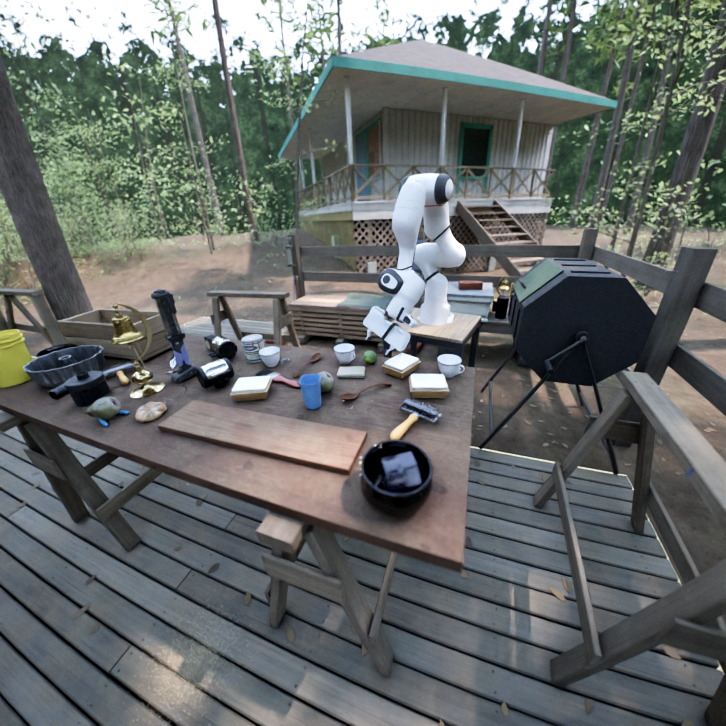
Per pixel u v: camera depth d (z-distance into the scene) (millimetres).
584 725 785
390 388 1029
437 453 741
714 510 618
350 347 1232
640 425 1134
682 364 1404
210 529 1395
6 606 1087
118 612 1082
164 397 1033
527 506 1440
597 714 802
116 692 876
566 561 1198
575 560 963
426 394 946
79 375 982
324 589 726
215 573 1213
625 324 1293
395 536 552
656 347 1486
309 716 834
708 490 644
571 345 1348
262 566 1235
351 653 967
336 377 1114
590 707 815
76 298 2924
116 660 950
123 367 1212
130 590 1153
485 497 1500
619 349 1344
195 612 1084
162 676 916
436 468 698
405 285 1074
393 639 998
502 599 1090
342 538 1337
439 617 1050
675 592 628
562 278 1320
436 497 626
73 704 862
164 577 1200
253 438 791
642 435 1123
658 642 621
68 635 1010
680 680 847
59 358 1143
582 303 1317
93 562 1255
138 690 883
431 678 902
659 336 1461
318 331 3430
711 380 1216
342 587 705
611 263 2306
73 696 862
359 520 585
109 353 1330
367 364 1201
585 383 1462
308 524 650
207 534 1372
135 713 834
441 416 846
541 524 1352
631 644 677
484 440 1766
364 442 786
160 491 1605
